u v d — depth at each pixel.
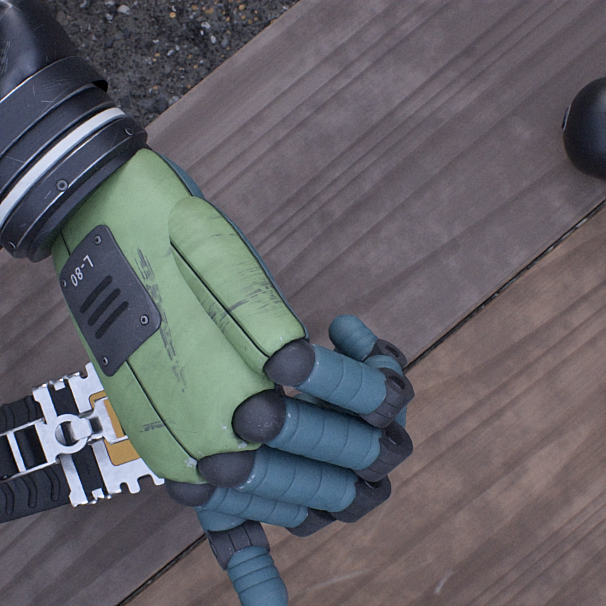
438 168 0.584
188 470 0.378
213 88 0.596
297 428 0.369
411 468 0.571
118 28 1.396
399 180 0.585
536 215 0.578
